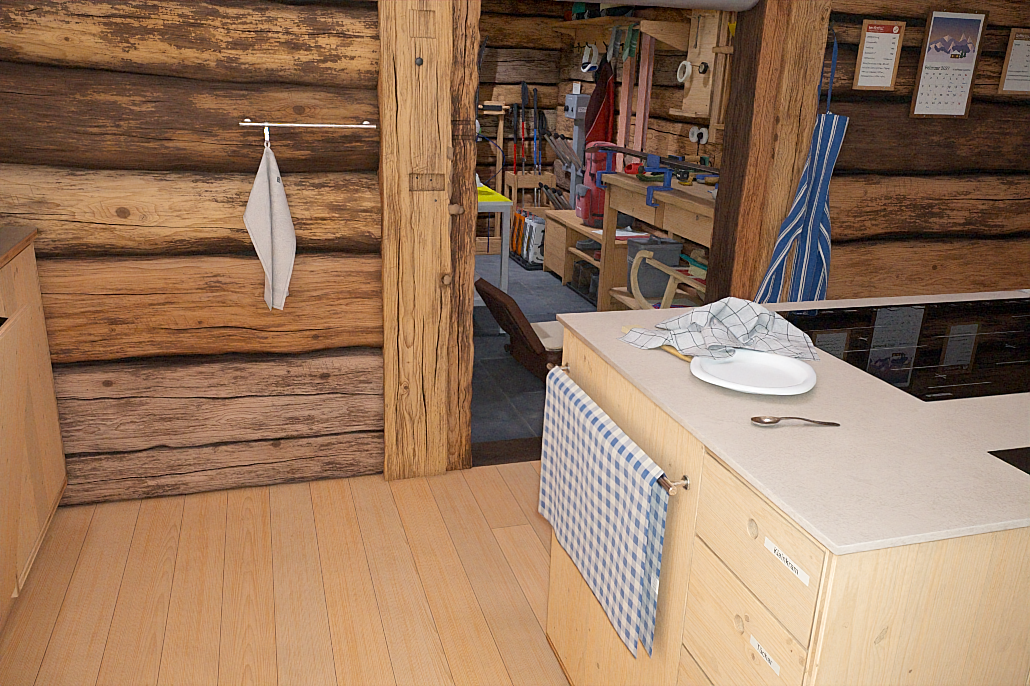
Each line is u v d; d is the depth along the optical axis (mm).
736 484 1133
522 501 2823
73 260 2500
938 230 3372
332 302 2732
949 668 1059
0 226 2404
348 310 2755
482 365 4112
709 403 1301
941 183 3307
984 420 1278
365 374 2833
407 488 2880
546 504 1780
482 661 2055
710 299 3288
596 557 1512
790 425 1230
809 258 3133
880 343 1636
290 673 1991
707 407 1285
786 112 2930
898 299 1977
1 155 2369
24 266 2299
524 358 4082
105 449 2654
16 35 2266
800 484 1052
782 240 3055
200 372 2665
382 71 2500
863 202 3213
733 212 3091
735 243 3084
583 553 1574
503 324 3998
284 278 2563
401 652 2076
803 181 2998
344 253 2773
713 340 1483
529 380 3931
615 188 4527
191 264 2578
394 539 2568
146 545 2489
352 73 2550
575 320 1710
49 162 2423
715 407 1286
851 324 1757
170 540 2519
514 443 3250
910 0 3005
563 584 1850
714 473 1187
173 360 2684
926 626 1021
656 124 5078
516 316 3696
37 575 2330
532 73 6564
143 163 2484
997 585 1036
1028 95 3289
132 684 1940
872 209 3237
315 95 2553
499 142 6579
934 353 1587
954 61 3120
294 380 2766
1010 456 1156
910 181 3254
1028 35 3181
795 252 3151
